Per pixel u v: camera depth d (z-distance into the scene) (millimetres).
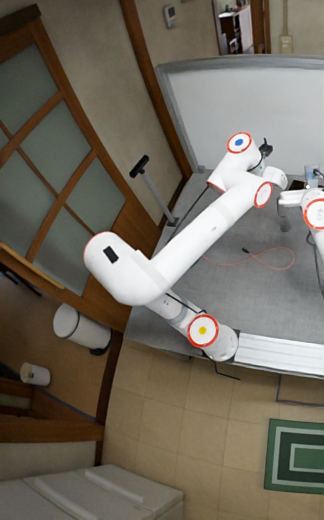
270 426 1531
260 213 1392
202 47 2023
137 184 1711
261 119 1201
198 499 1253
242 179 680
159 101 1650
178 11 1424
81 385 1479
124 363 1615
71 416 1344
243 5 3885
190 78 982
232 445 1457
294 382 1681
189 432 1462
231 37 3670
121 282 464
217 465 1383
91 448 1192
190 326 842
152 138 1759
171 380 1608
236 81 1010
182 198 1421
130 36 1083
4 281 1751
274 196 1451
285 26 1177
